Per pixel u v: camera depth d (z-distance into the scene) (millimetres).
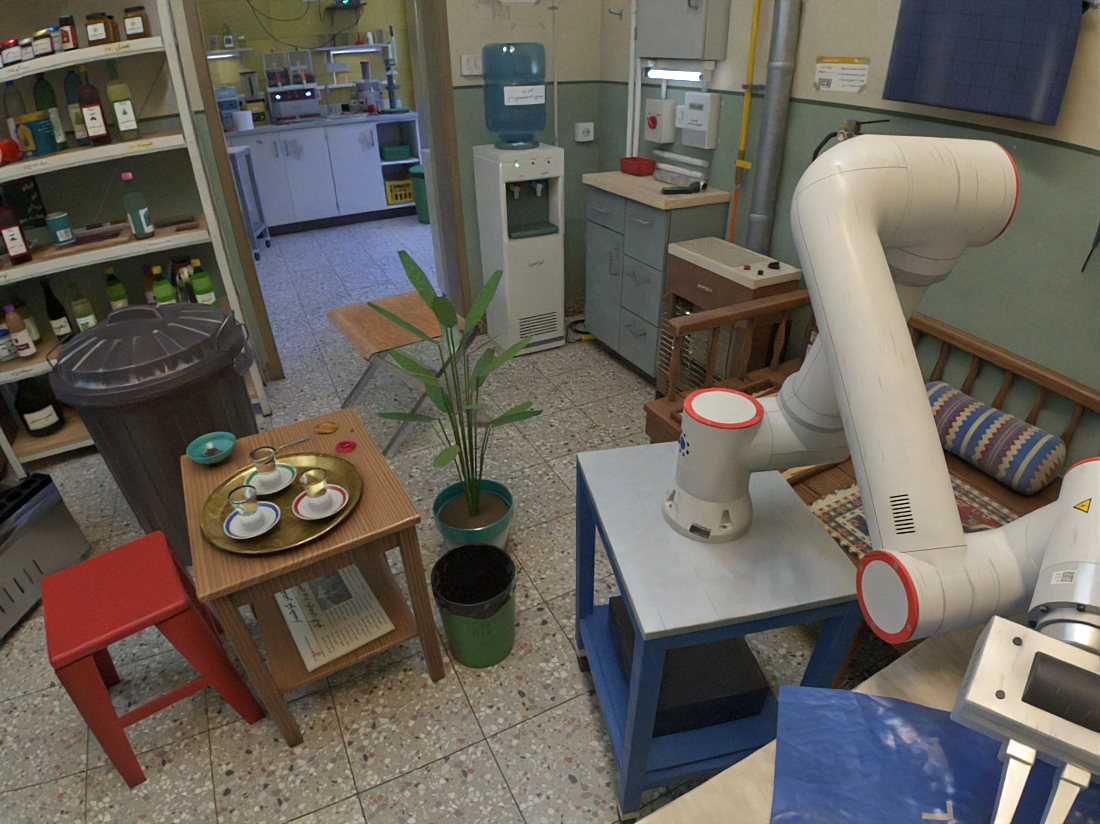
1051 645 362
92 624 1091
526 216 2746
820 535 958
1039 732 333
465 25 2442
